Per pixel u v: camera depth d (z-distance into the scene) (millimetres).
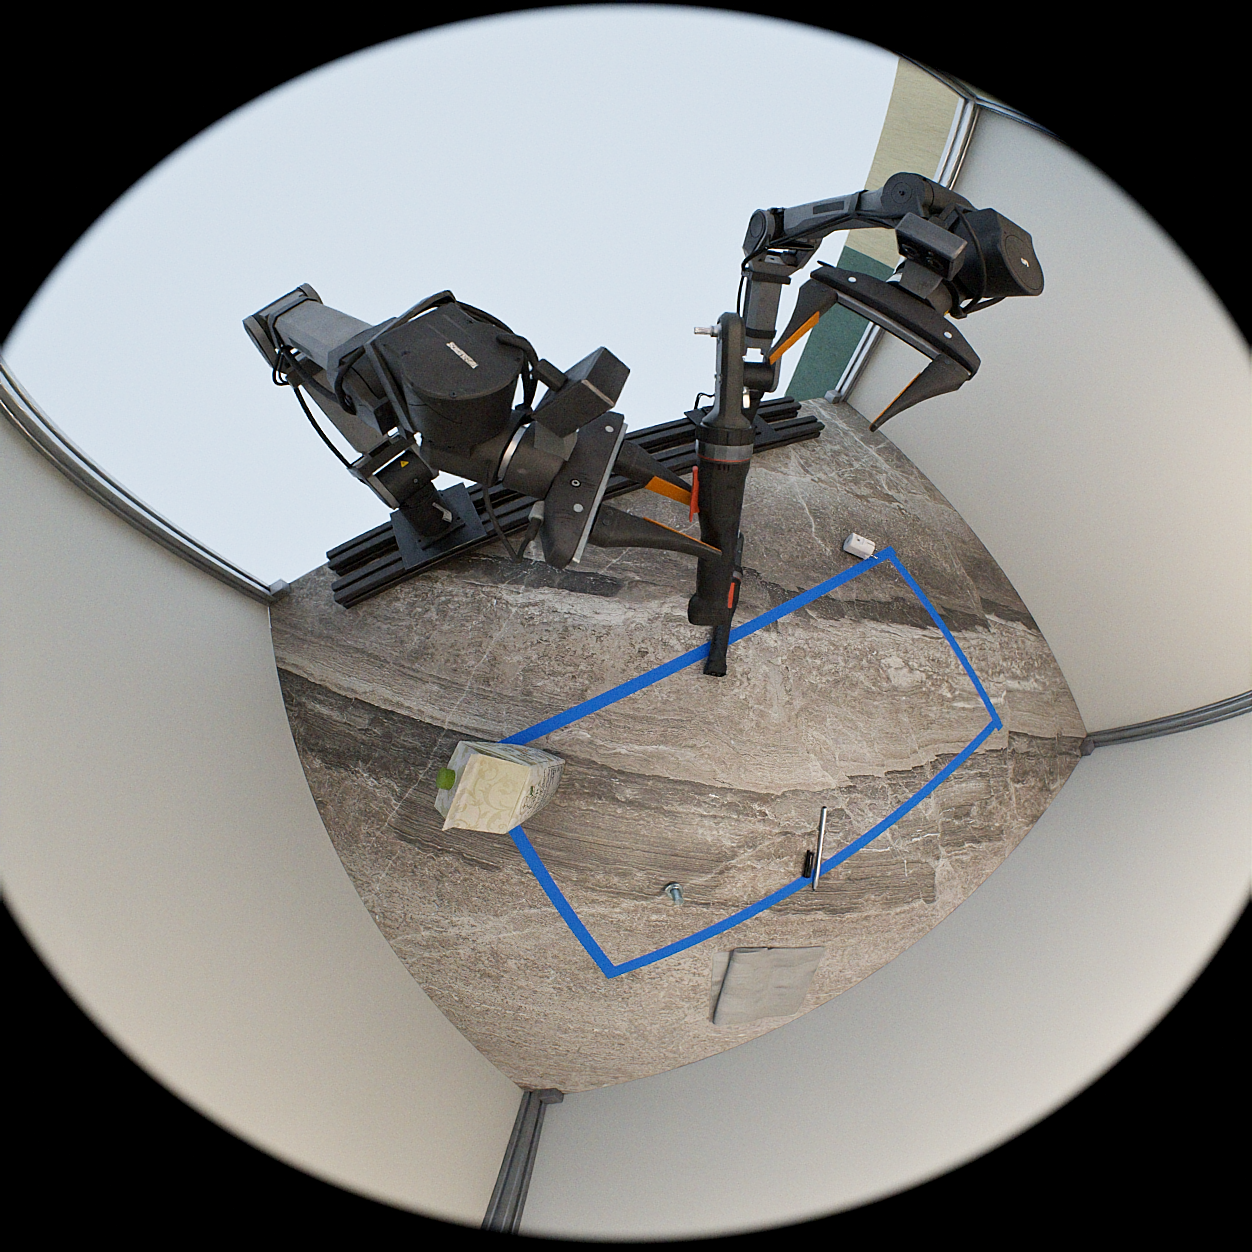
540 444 220
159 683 274
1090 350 234
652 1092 266
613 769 510
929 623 599
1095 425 310
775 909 437
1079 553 454
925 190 97
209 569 425
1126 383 207
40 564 109
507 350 158
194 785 265
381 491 439
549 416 186
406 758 503
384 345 138
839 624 593
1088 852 282
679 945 418
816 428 710
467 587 600
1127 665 398
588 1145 147
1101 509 374
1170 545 253
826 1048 258
